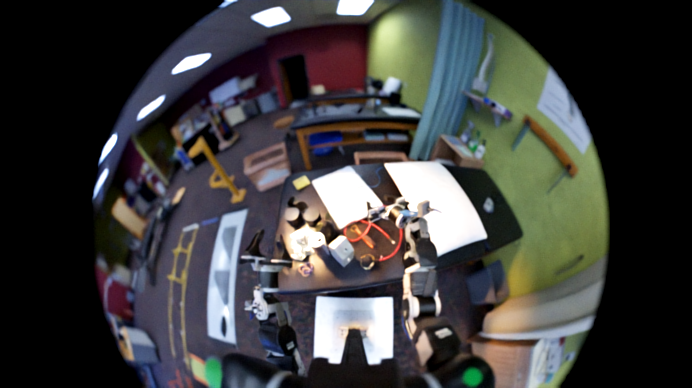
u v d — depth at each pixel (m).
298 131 1.469
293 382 0.112
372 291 1.261
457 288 1.210
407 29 0.711
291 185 0.851
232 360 0.103
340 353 0.653
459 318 1.060
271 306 0.285
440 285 1.244
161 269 1.230
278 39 1.490
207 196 1.993
